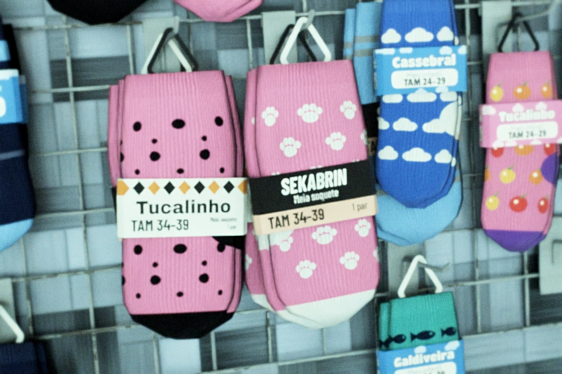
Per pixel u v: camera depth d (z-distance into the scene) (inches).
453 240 33.54
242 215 27.97
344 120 27.75
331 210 27.88
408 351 30.61
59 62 29.50
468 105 33.10
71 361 30.63
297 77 27.29
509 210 31.05
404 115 28.91
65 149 29.84
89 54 29.70
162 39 27.11
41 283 30.12
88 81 29.78
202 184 27.57
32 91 28.60
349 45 30.10
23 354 28.37
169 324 27.90
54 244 30.08
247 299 31.88
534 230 31.39
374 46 30.03
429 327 30.79
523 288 34.45
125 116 26.99
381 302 33.11
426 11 28.79
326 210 27.84
